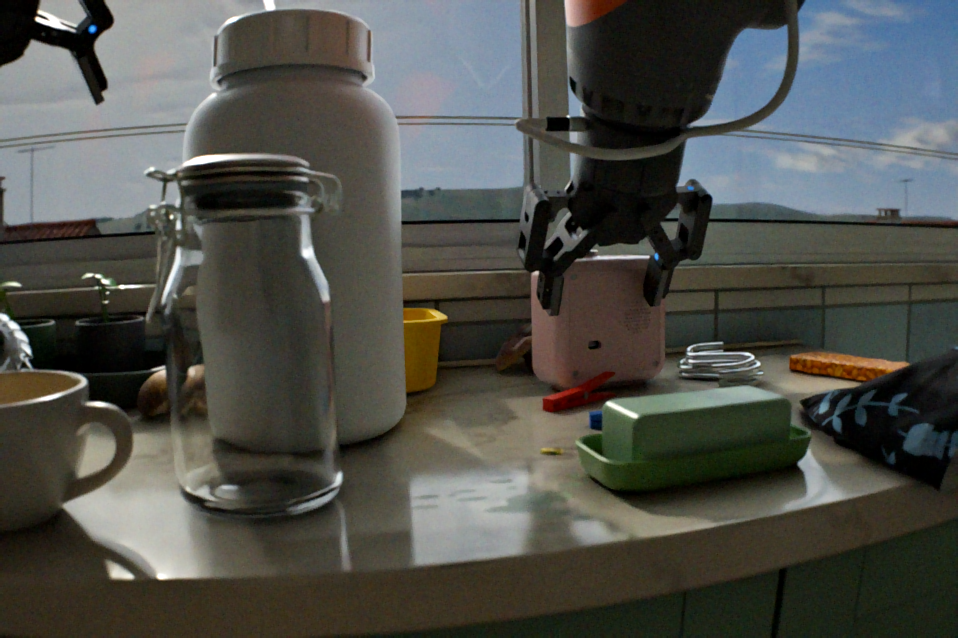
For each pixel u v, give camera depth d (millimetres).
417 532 319
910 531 345
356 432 449
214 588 262
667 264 579
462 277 732
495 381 663
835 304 859
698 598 344
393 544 305
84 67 394
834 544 331
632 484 357
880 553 374
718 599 347
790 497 341
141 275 700
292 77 433
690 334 811
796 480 366
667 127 483
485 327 755
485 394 609
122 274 695
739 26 428
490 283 739
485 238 830
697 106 460
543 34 786
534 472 403
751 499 343
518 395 603
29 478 279
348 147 431
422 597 283
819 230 894
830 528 329
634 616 336
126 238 735
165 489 364
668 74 435
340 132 427
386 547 302
